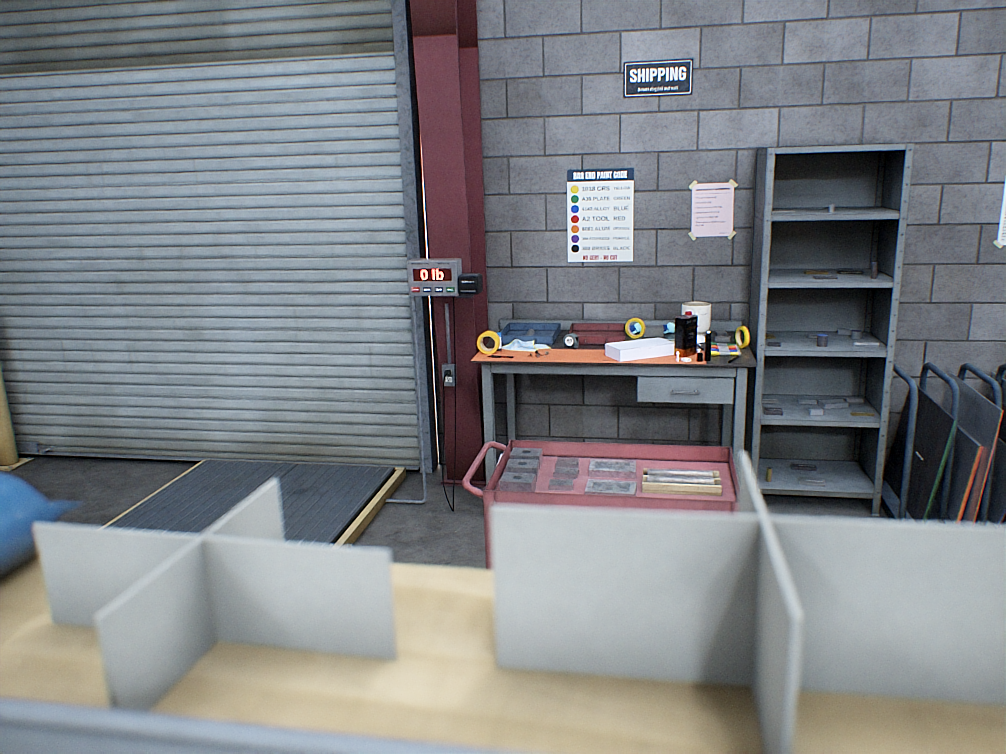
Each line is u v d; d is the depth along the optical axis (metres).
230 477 4.668
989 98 3.941
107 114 4.719
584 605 0.441
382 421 4.834
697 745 0.394
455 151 4.034
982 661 0.411
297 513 4.151
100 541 0.494
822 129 4.108
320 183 4.576
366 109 4.438
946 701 0.420
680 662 0.440
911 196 4.114
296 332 4.806
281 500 4.321
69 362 5.153
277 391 4.929
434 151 4.053
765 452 4.578
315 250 4.684
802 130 4.126
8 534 0.558
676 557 0.424
